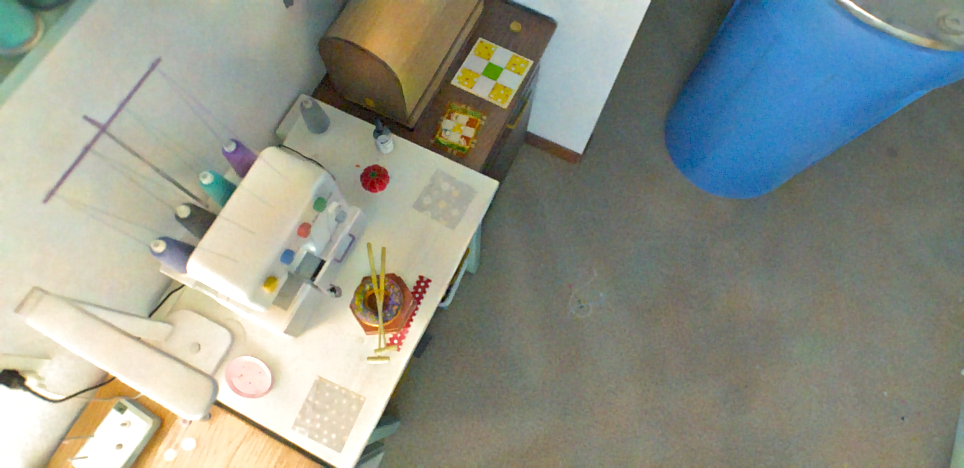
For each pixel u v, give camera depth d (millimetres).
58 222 835
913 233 1969
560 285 1913
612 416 1768
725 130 1672
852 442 1738
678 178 2046
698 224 1985
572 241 1966
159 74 893
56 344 939
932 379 1800
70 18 630
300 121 1274
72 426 1070
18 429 942
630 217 1996
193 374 715
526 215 2001
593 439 1746
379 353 1012
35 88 713
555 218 1996
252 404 1067
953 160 2064
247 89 1122
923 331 1853
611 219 1994
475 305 1891
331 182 970
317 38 1283
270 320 1016
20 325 852
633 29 1328
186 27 903
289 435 1047
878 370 1811
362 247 1172
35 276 839
